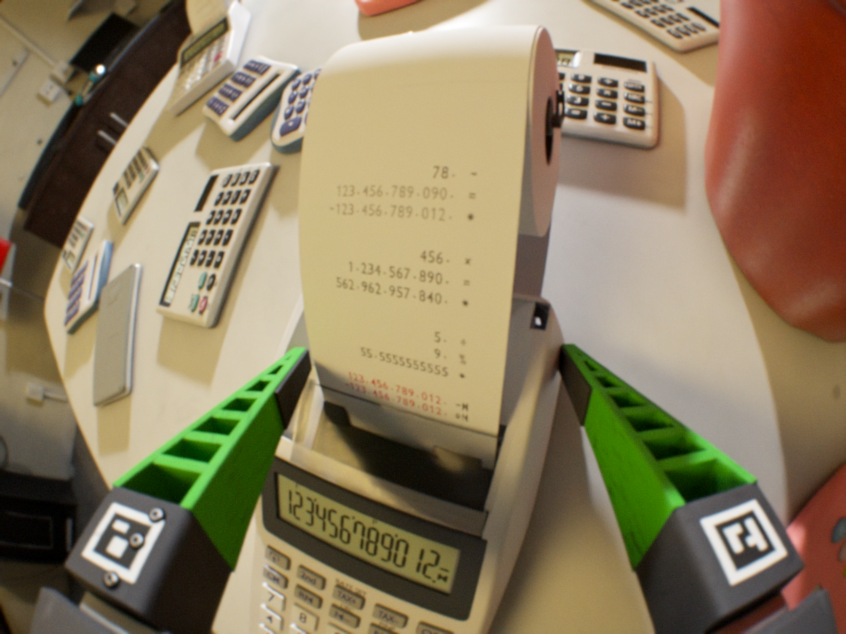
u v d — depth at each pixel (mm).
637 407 76
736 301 113
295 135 198
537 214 87
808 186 56
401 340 92
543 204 95
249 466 72
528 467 93
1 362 972
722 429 104
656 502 52
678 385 114
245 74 254
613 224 138
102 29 835
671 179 134
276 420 89
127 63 904
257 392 87
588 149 150
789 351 100
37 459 1218
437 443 104
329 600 107
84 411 232
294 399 100
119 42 936
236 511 63
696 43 140
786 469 88
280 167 210
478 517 89
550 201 107
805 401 92
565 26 178
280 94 231
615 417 74
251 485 72
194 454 69
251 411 79
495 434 93
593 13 175
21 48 498
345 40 240
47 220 882
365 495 100
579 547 110
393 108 77
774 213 76
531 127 68
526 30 68
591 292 134
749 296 112
